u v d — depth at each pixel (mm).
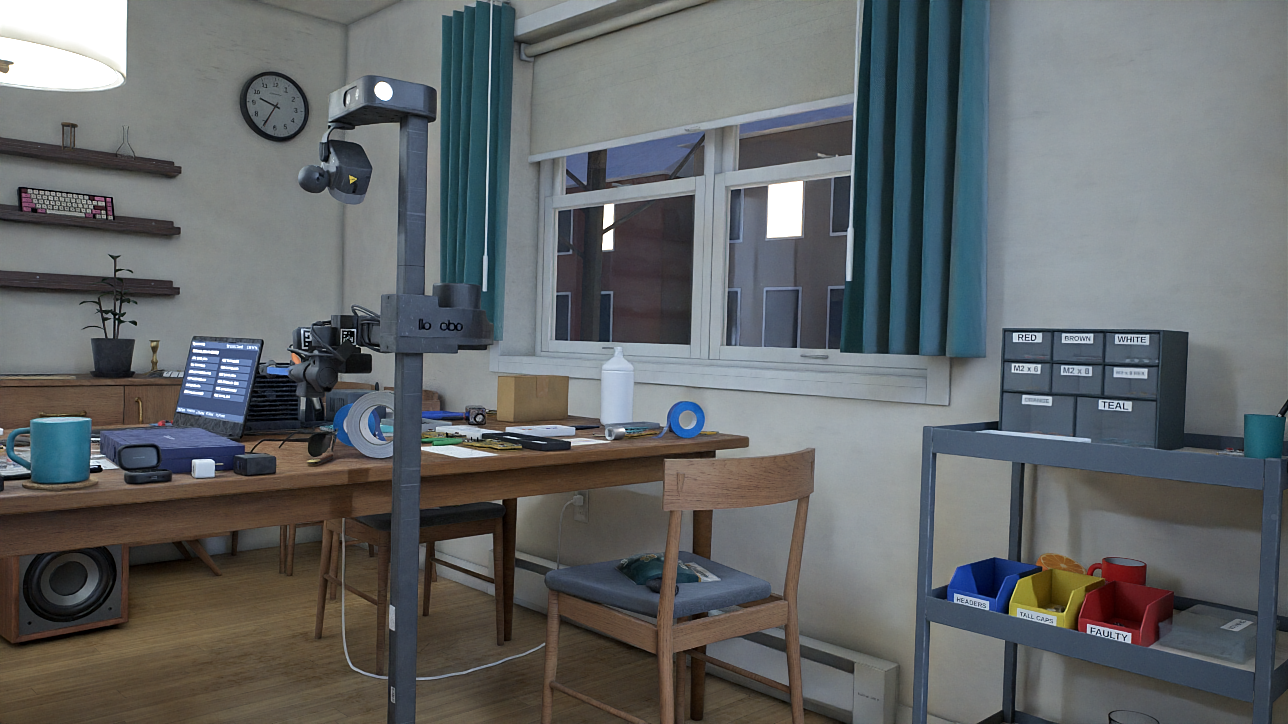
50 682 2659
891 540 2442
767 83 2848
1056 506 2142
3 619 2966
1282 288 1833
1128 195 2033
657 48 3187
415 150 1585
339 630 3194
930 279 2219
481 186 3542
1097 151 2078
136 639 3044
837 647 2546
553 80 3580
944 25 2215
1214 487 1916
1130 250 2030
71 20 1698
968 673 2292
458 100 3631
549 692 2200
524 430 2335
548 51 3578
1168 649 1669
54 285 3663
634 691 2716
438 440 2182
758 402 2754
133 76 3915
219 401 2164
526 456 2014
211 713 2477
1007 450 1756
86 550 3059
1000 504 2235
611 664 2936
